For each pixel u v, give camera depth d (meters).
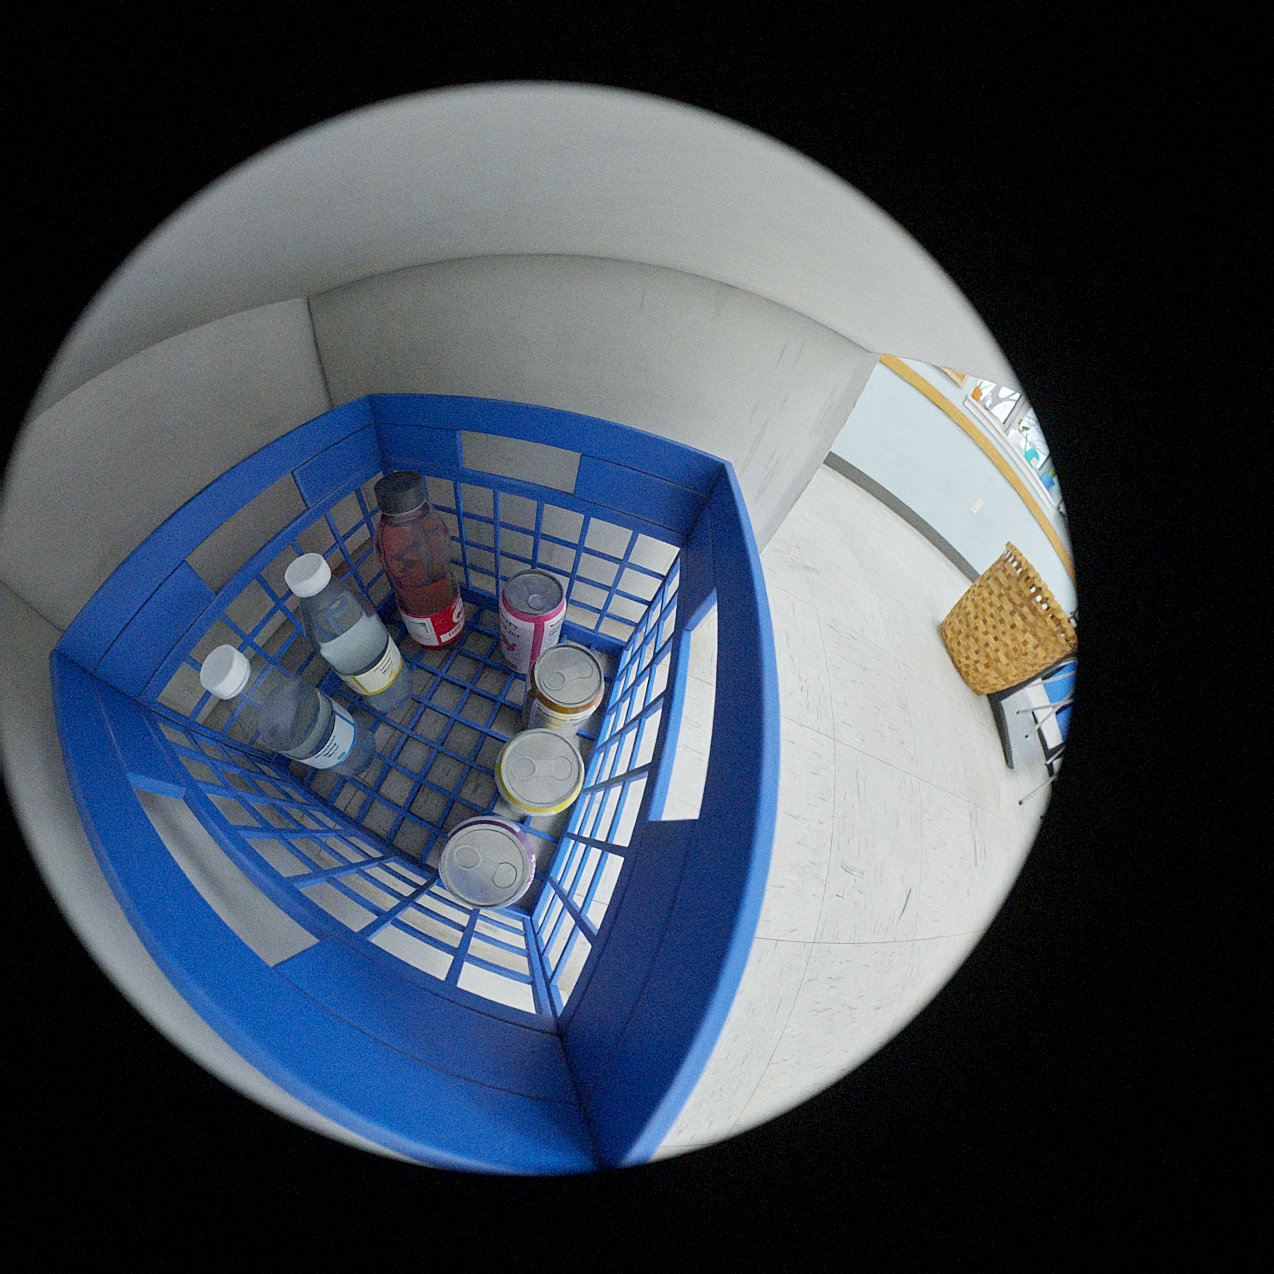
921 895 0.155
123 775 0.056
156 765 0.083
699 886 0.059
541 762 0.197
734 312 0.123
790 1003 0.130
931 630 0.519
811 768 0.311
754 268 0.068
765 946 0.185
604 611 0.340
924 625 0.527
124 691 0.100
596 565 0.375
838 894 0.203
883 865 0.208
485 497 0.366
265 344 0.201
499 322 0.195
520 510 0.360
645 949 0.061
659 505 0.218
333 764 0.226
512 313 0.185
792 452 0.176
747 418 0.178
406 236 0.085
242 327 0.163
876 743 0.326
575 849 0.207
